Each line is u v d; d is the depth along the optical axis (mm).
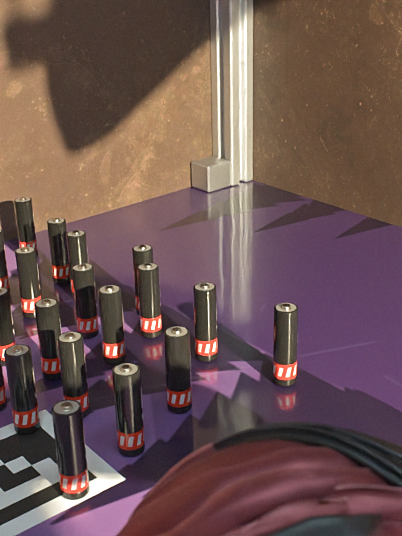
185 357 449
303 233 706
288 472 189
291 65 758
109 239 705
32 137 694
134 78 745
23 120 684
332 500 185
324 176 766
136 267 557
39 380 499
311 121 759
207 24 781
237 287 611
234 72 782
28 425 445
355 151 729
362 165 727
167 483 209
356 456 195
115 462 424
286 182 806
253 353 522
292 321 468
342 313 569
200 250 678
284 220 736
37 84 682
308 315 568
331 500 185
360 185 735
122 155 761
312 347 527
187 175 821
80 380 450
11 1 646
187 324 560
